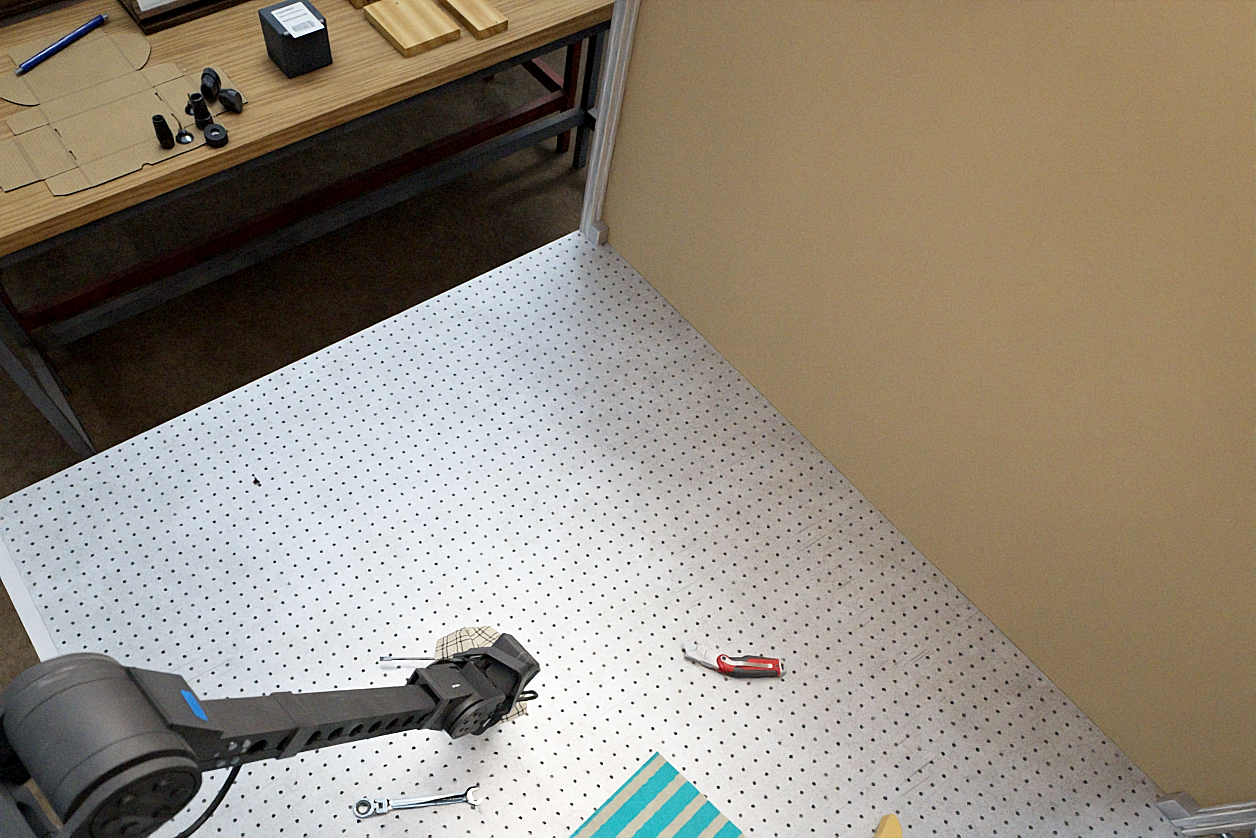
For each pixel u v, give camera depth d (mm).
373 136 2514
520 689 693
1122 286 646
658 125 989
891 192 773
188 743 329
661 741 895
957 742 894
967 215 722
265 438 1046
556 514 1007
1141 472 712
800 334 973
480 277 1173
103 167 1267
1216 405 634
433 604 952
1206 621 733
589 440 1056
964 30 645
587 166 2476
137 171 1269
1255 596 685
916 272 796
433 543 986
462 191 2418
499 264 2295
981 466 852
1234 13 509
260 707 395
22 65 1350
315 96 1355
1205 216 576
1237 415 625
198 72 1370
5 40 1401
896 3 678
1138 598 779
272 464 1030
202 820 435
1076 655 877
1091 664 867
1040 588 871
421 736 885
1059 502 796
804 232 886
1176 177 578
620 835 844
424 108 2575
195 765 309
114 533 983
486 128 2249
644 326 1140
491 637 906
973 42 644
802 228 886
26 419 2036
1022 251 698
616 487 1026
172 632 937
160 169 1272
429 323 1134
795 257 916
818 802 863
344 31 1431
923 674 927
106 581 956
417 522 998
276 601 949
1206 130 550
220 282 2245
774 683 919
